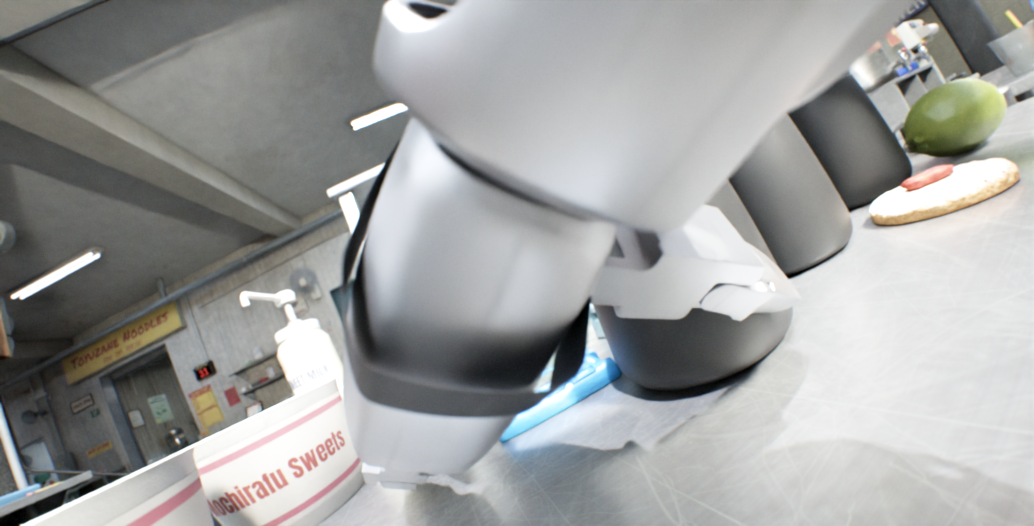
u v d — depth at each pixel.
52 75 1.091
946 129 0.167
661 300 0.075
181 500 0.074
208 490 0.123
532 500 0.103
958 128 0.161
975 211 0.104
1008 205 0.092
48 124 1.135
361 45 2.213
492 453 0.156
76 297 2.649
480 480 0.133
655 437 0.107
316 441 0.159
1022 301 0.056
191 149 2.125
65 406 3.042
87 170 1.669
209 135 2.124
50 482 1.478
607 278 0.067
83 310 2.908
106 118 1.386
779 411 0.083
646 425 0.117
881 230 0.150
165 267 3.258
